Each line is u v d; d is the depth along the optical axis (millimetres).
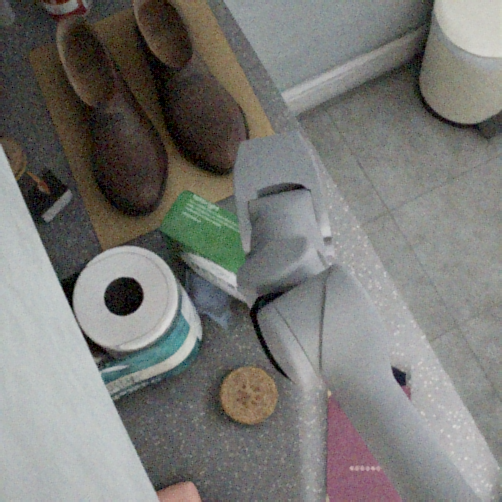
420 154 2022
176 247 903
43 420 280
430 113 2053
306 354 511
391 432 488
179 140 1038
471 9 1704
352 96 2084
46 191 986
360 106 2074
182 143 1036
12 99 1100
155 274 797
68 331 413
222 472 927
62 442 290
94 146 1019
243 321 982
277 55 1796
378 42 1968
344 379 508
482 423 1807
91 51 1081
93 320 786
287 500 913
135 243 1022
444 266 1928
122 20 1125
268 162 751
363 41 1927
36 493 230
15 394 262
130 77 1095
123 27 1122
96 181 1038
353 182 2009
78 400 353
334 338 511
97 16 1134
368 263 996
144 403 958
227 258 861
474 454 916
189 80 1014
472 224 1957
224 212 877
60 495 252
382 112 2065
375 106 2071
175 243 887
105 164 1012
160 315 783
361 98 2081
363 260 997
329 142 2047
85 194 1044
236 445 936
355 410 504
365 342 512
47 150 1071
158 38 1081
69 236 1030
